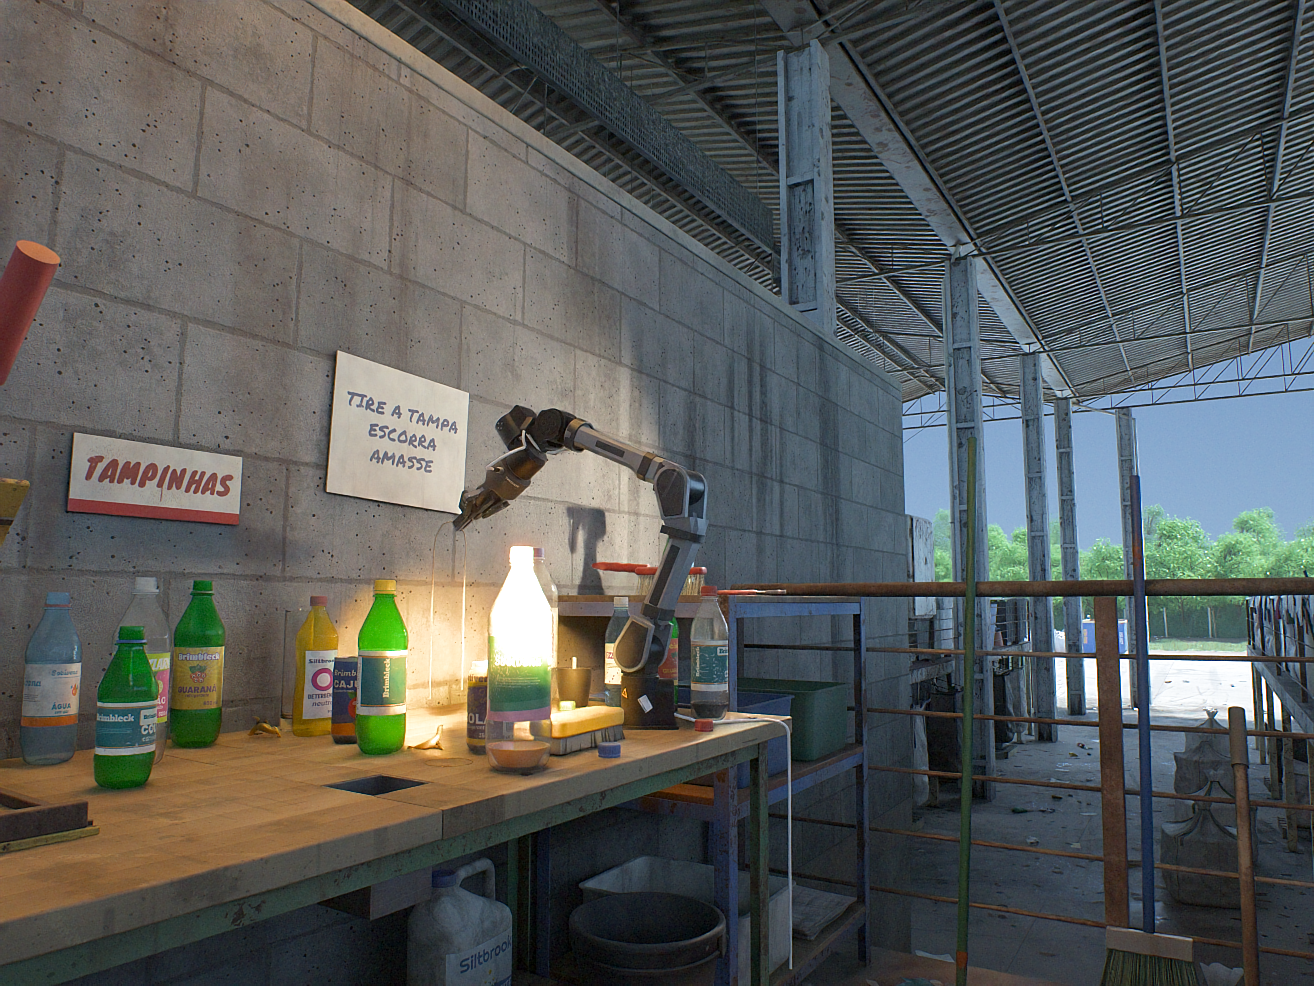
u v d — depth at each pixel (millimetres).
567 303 2203
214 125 1417
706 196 7874
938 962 2335
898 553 4401
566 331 2192
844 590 2524
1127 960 1886
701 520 1458
